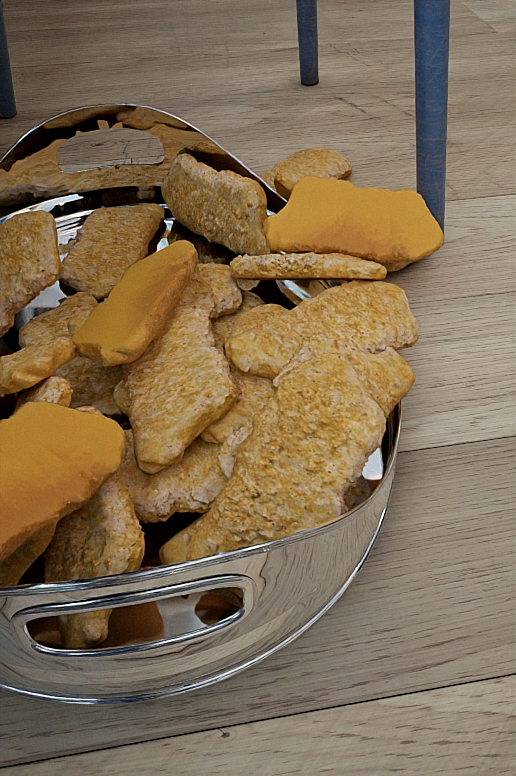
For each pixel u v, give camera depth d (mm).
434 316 584
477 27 1100
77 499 337
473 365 541
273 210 640
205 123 860
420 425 496
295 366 414
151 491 407
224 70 984
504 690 363
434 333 569
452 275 626
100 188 676
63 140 630
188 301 537
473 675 369
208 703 360
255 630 353
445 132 591
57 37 1091
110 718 355
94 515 373
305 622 386
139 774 337
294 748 344
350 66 989
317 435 381
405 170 767
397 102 898
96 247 625
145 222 654
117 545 358
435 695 362
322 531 331
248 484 376
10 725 354
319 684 366
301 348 425
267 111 883
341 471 381
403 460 474
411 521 438
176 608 394
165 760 341
